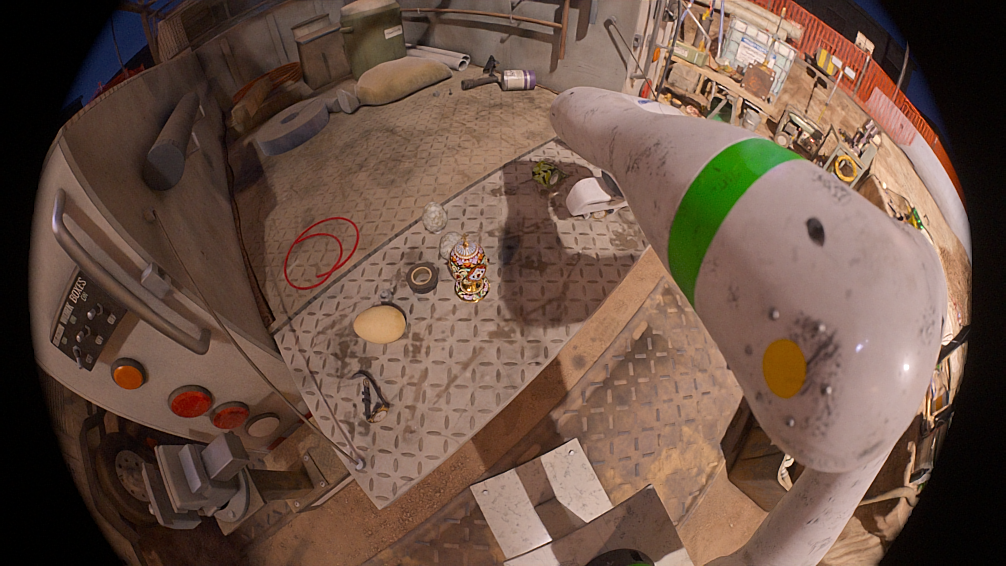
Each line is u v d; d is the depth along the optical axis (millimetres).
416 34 1368
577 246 650
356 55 1071
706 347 1375
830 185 73
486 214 698
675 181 150
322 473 623
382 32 1007
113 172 146
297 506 551
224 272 469
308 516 929
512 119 938
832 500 106
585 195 563
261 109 1067
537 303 578
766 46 2000
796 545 119
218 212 599
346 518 954
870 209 56
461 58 1216
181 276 286
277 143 864
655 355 1369
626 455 1124
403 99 1061
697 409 1204
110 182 138
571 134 345
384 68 991
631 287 1580
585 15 745
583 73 934
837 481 110
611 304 1527
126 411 216
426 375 505
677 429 1165
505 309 572
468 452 1159
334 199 744
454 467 1122
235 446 320
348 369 505
